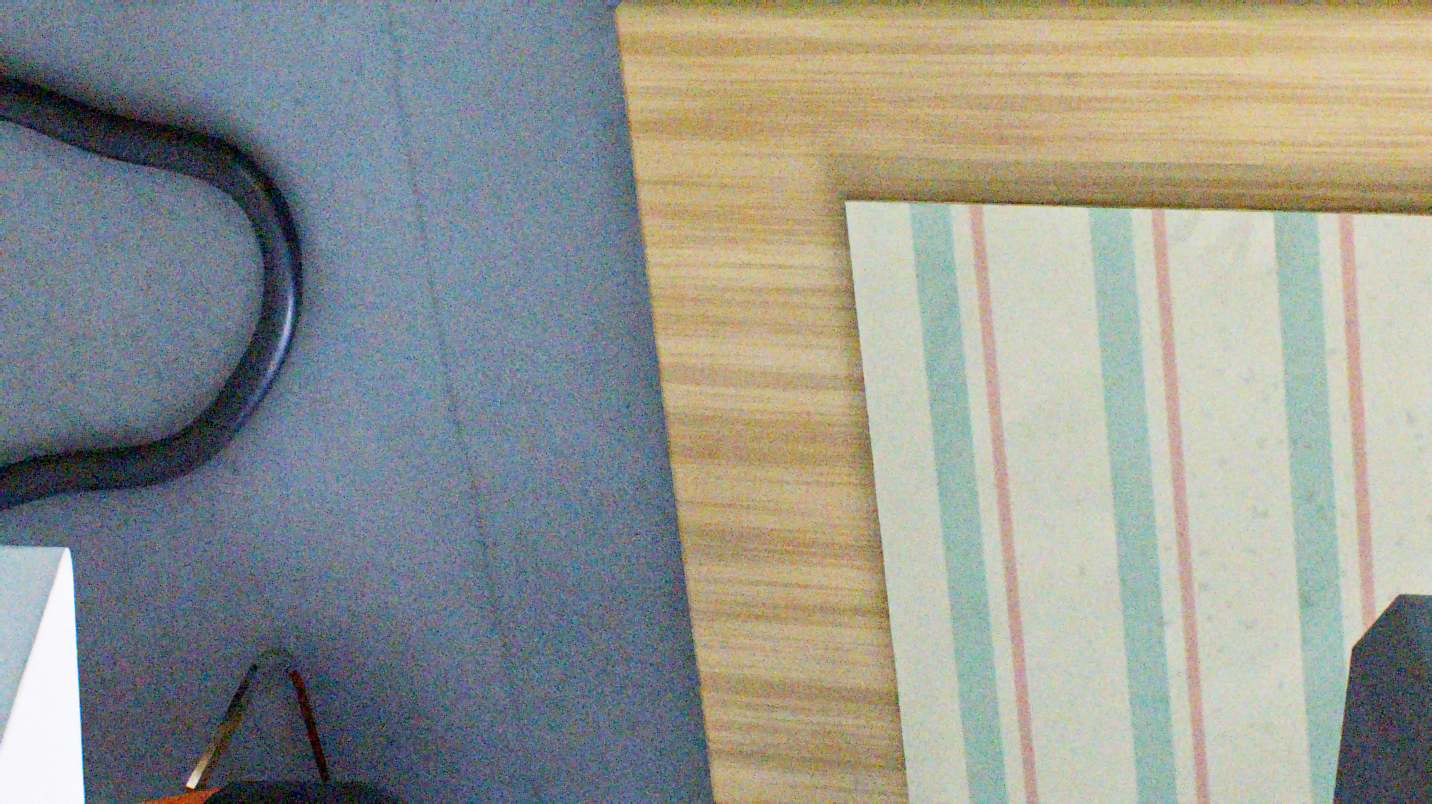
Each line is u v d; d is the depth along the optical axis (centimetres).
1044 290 52.3
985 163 52.1
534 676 60.9
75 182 61.0
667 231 54.6
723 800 57.9
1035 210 51.9
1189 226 51.1
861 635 55.8
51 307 62.1
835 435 54.7
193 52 59.1
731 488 55.8
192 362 61.4
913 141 52.4
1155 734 54.2
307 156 58.9
